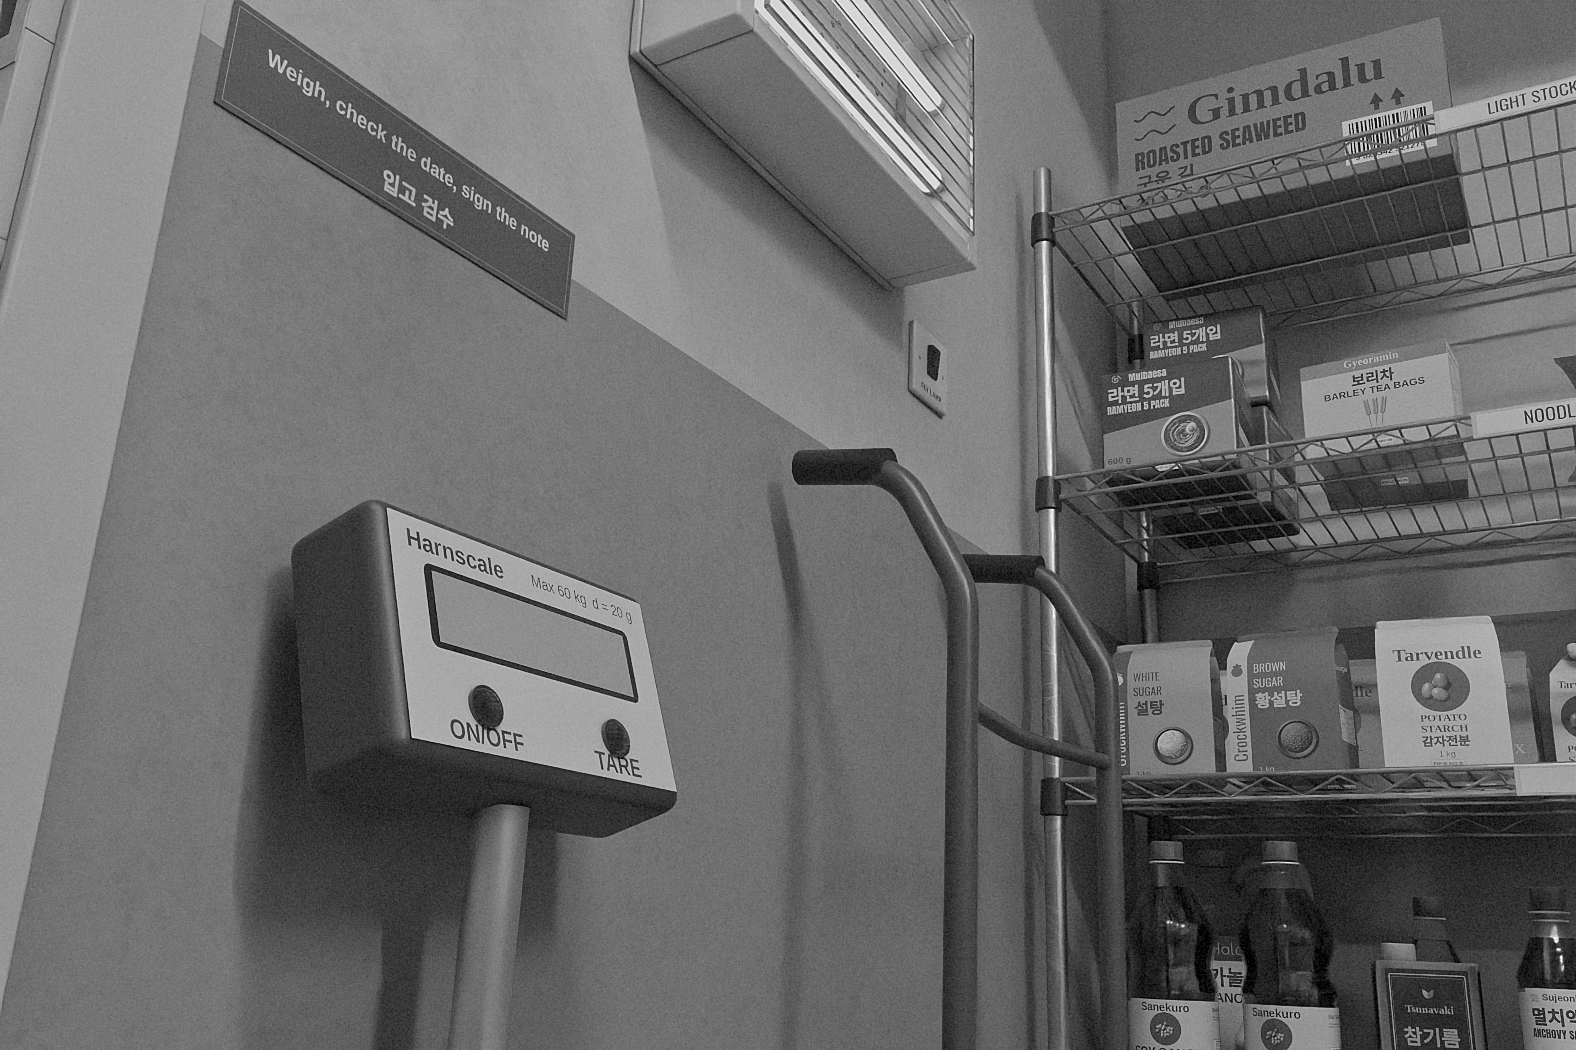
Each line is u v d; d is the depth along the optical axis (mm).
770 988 1108
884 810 1318
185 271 716
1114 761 1320
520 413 931
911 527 1451
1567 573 1778
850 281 1398
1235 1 2280
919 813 1382
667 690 1037
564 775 745
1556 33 1983
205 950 677
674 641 1053
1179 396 1707
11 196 639
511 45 973
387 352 833
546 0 1015
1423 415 1552
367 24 853
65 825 624
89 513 642
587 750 770
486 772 697
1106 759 1312
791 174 1252
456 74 918
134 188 684
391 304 840
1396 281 2005
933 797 1415
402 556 704
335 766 662
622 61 1091
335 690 676
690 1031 1009
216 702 700
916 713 1405
